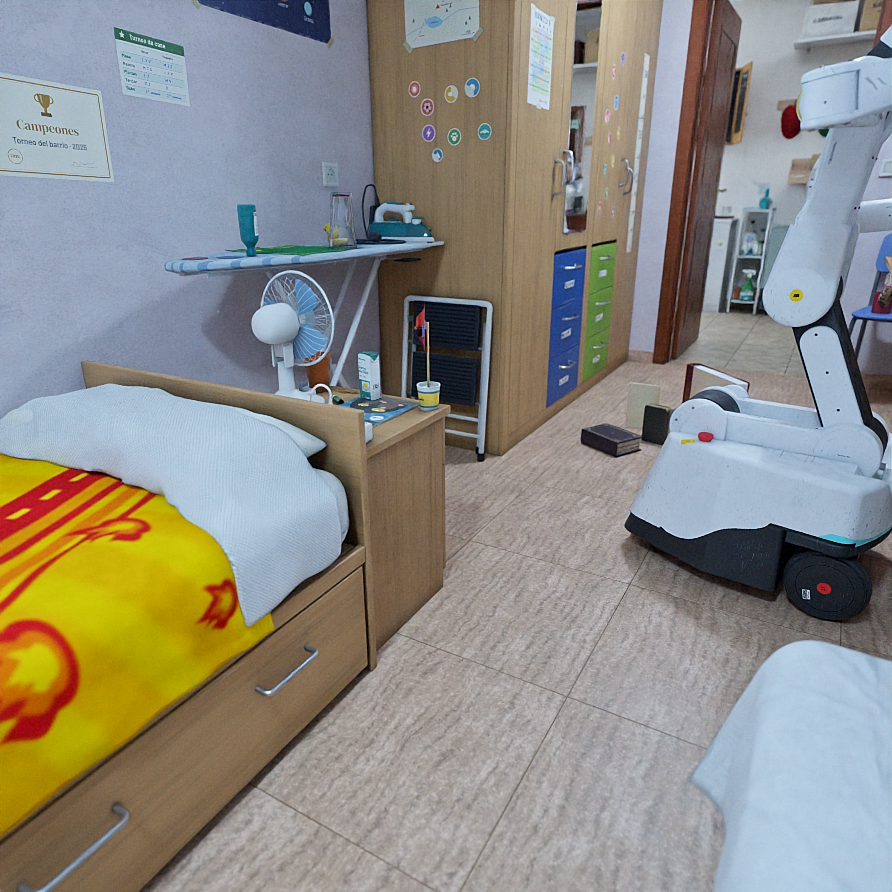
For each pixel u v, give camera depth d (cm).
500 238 243.1
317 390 176.2
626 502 230.5
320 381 175.2
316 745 129.5
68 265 164.5
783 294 163.4
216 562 102.5
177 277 192.1
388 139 253.8
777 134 566.2
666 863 106.5
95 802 90.3
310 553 120.8
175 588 96.3
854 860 60.1
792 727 75.5
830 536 155.9
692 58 359.0
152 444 116.8
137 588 92.5
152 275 185.0
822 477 156.2
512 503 230.4
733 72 424.2
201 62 187.4
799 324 163.2
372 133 256.5
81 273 167.7
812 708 77.7
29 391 161.5
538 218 262.6
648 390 295.9
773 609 170.7
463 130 237.7
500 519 219.0
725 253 576.8
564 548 200.7
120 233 174.8
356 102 246.7
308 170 230.9
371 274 230.7
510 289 251.1
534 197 255.8
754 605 172.4
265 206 216.6
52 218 159.4
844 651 87.4
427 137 245.4
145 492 118.1
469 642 158.8
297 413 135.7
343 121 242.2
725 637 160.1
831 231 153.8
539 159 253.7
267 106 210.4
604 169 321.7
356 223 258.5
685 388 291.7
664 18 360.7
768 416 189.2
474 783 120.9
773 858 61.0
